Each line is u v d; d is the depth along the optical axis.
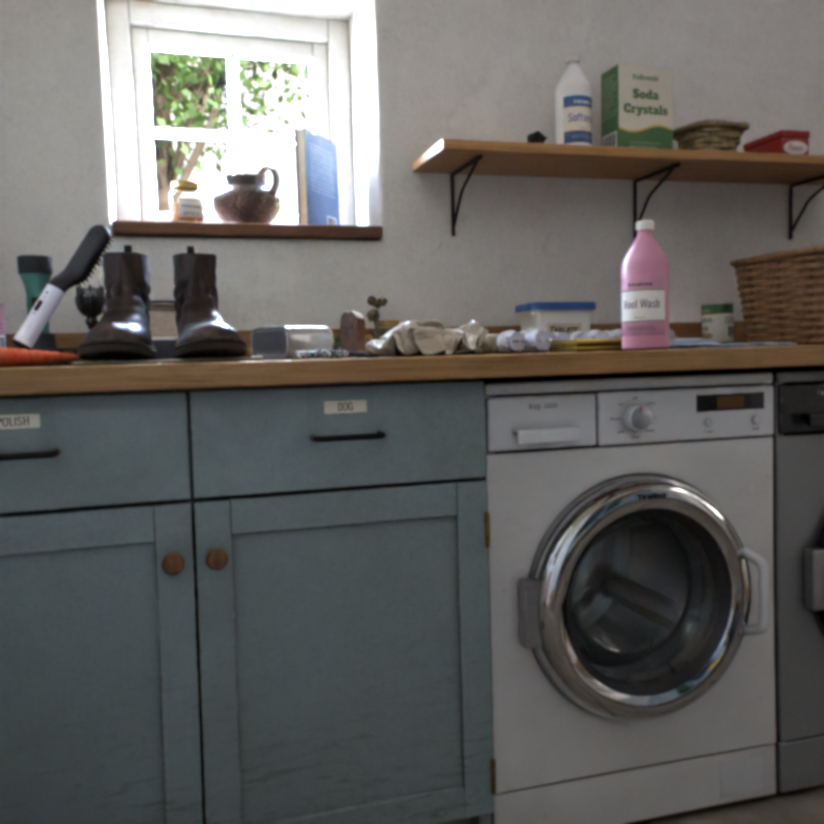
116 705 1.252
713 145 2.001
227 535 1.280
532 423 1.448
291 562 1.318
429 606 1.389
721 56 2.180
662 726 1.558
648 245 1.484
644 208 2.080
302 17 2.122
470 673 1.408
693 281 2.190
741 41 2.194
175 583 1.261
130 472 1.234
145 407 1.236
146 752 1.268
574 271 2.090
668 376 1.528
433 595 1.390
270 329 1.458
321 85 2.161
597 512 1.446
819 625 1.661
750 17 2.198
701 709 1.581
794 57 2.244
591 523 1.442
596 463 1.492
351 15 2.123
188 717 1.277
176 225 1.785
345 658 1.351
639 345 1.485
